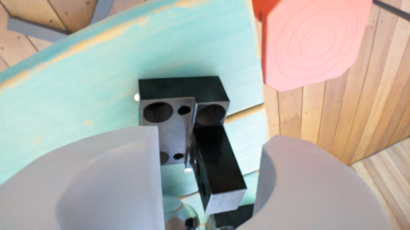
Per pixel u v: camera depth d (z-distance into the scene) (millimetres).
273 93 1324
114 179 73
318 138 1784
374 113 1752
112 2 764
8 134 157
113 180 72
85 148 71
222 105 153
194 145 160
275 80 606
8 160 175
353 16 515
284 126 1564
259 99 196
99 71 144
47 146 176
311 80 636
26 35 753
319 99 1458
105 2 757
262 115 211
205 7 133
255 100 196
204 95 153
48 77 137
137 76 154
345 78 1378
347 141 1950
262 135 232
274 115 1460
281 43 529
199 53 153
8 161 176
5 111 144
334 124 1705
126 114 174
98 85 151
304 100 1429
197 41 147
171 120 159
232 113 201
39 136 167
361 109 1662
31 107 148
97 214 65
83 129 173
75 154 66
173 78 159
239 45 156
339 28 533
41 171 55
